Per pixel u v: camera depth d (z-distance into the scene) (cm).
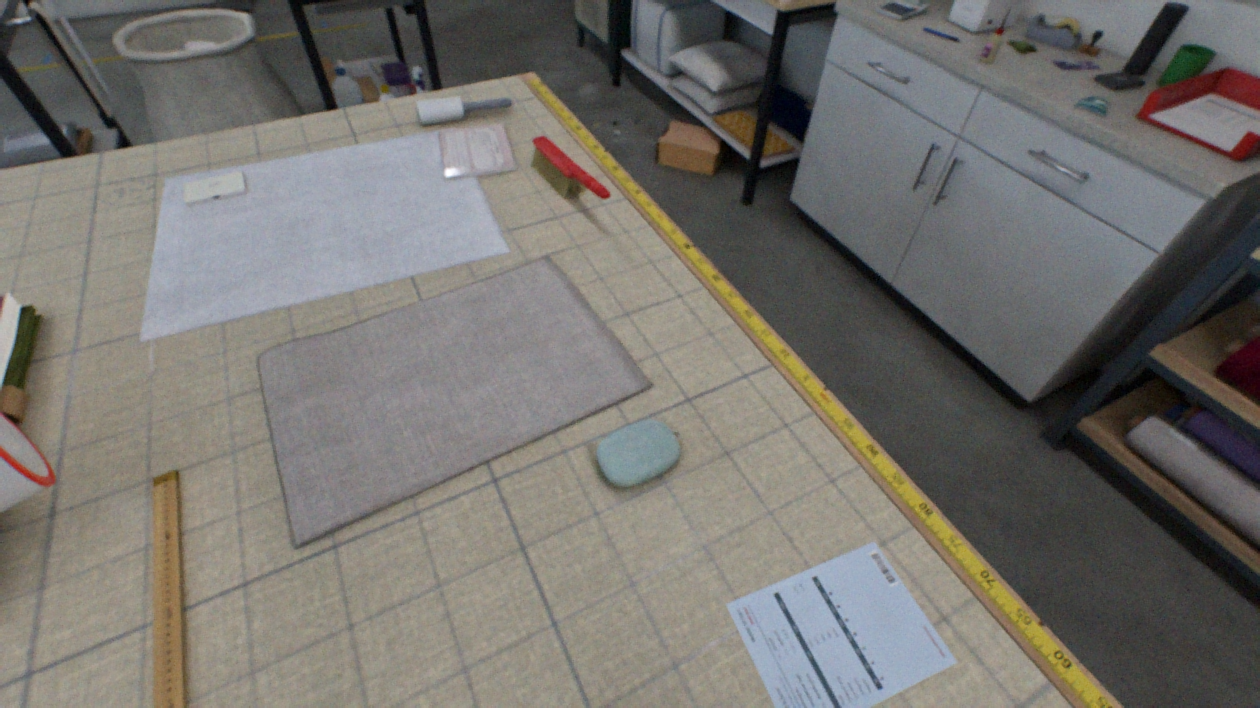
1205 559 168.1
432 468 77.6
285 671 61.6
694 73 294.7
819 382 90.1
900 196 211.7
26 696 59.7
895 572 70.5
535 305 98.6
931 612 67.6
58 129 209.0
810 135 241.9
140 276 101.5
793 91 308.7
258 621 64.8
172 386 86.0
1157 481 167.0
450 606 66.5
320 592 67.1
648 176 293.0
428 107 135.9
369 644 63.6
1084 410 178.9
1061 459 189.2
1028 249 176.2
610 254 109.0
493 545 71.5
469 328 94.7
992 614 67.9
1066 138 157.3
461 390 86.3
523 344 92.7
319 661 62.4
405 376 87.8
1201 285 143.4
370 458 78.2
